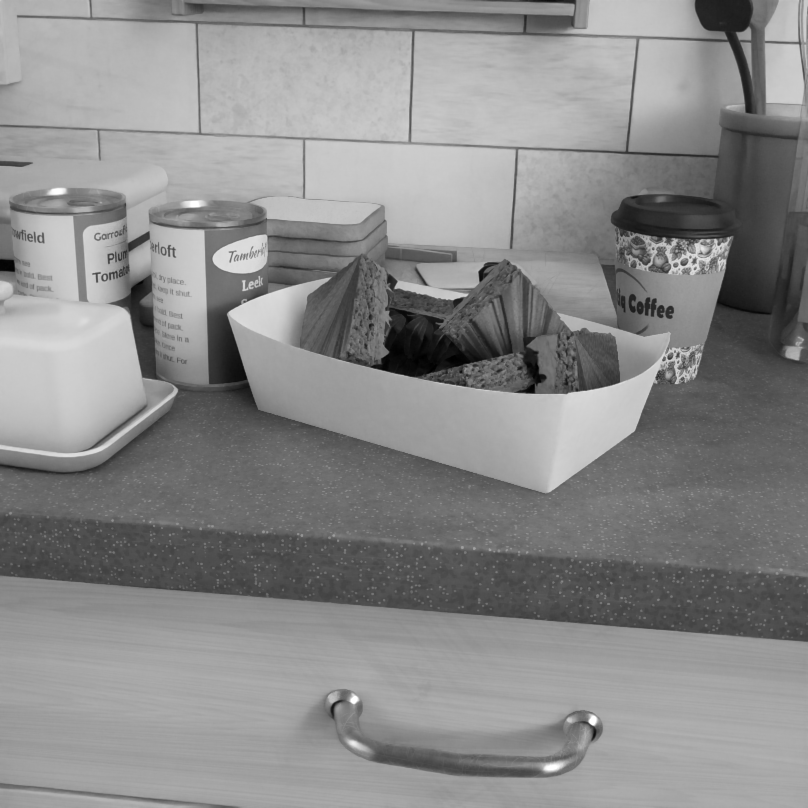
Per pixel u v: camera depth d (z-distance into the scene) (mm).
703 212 730
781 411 730
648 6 1017
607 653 593
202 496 588
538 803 629
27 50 1090
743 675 588
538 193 1083
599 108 1051
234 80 1079
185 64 1079
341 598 562
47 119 1111
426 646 603
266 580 563
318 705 623
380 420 640
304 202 976
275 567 560
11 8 1066
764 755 603
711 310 762
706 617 544
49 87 1100
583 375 617
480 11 973
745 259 940
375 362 673
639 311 757
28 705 645
